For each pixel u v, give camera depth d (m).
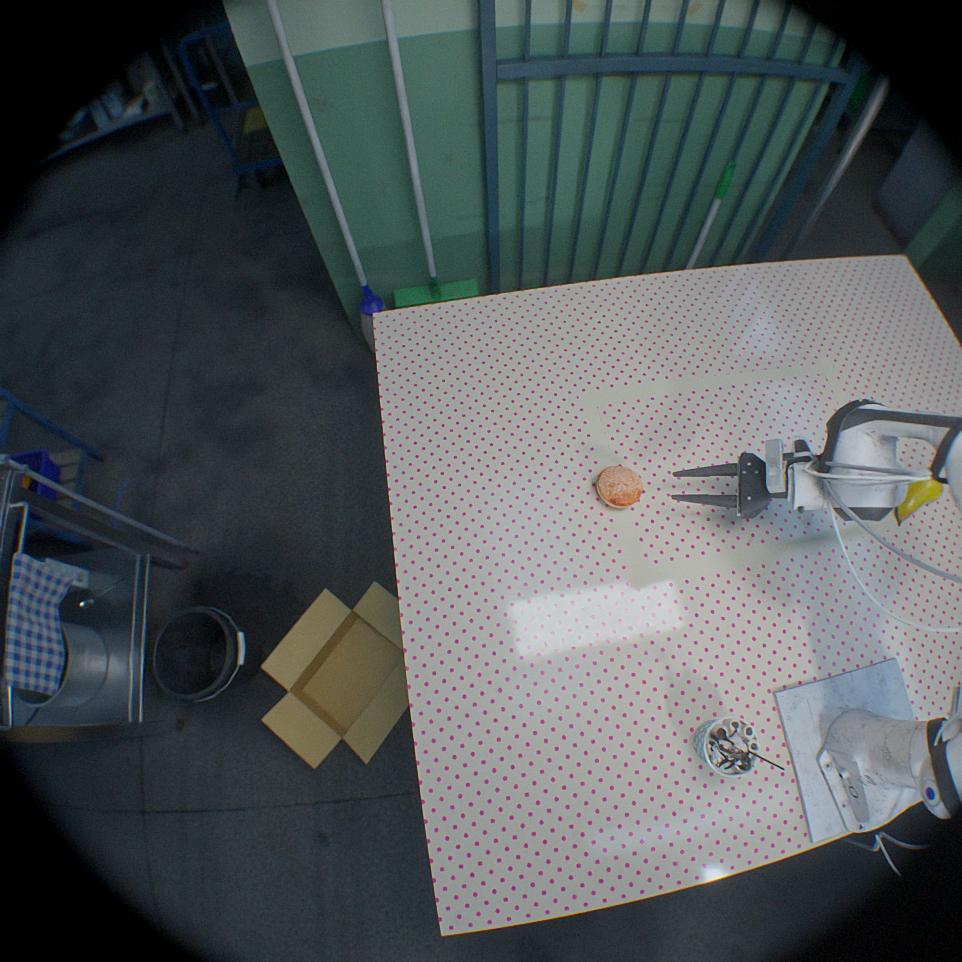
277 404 1.926
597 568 0.961
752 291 1.214
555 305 1.203
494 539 0.987
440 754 0.844
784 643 0.899
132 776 1.425
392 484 1.035
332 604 1.520
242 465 1.830
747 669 0.884
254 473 1.817
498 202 1.438
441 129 1.255
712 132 1.311
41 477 1.038
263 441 1.866
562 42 1.078
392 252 1.625
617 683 0.883
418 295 1.698
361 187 1.379
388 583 1.657
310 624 1.494
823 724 0.832
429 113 1.207
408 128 1.143
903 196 2.102
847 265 1.252
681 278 1.231
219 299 2.143
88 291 2.209
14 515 0.957
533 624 0.924
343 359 1.998
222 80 2.563
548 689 0.881
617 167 1.386
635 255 1.801
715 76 1.186
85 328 2.118
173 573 1.679
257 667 1.533
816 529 0.980
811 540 0.972
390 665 1.551
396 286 1.771
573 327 1.177
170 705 1.513
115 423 1.915
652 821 0.795
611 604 0.935
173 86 2.602
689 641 0.907
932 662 0.871
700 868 0.762
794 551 0.964
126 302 2.165
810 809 0.779
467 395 1.112
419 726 0.862
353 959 1.237
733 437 1.061
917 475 0.557
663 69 1.109
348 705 1.509
